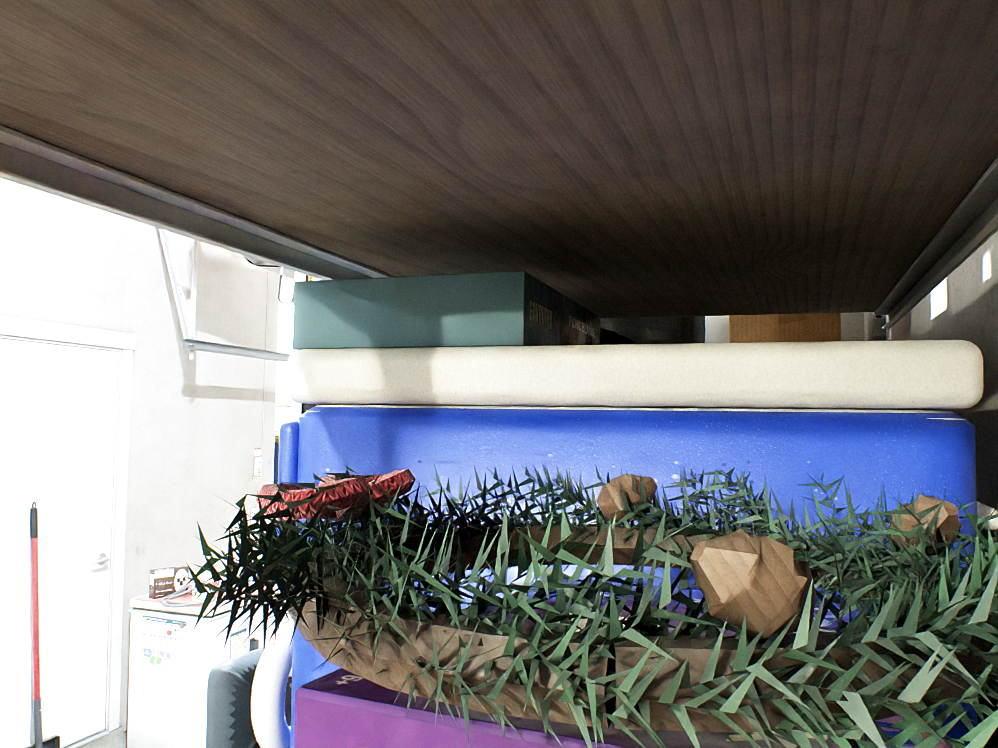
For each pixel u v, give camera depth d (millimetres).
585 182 596
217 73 415
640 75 410
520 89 431
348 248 839
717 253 834
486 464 672
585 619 376
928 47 372
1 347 3786
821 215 675
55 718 4047
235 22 361
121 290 4496
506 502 471
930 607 212
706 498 457
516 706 216
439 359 692
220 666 1554
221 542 5297
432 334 708
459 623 233
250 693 1587
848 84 415
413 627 234
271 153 541
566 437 652
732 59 390
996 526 635
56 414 4081
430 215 700
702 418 623
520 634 217
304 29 367
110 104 457
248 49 387
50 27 365
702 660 208
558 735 235
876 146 506
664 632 225
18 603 3858
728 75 408
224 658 4341
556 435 655
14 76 419
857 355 588
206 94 442
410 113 467
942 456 569
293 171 580
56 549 4072
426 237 784
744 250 817
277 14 353
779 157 532
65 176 560
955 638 211
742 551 207
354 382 715
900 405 583
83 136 510
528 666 214
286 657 757
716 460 615
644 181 591
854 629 231
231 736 1542
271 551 235
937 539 332
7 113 471
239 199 656
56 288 4084
